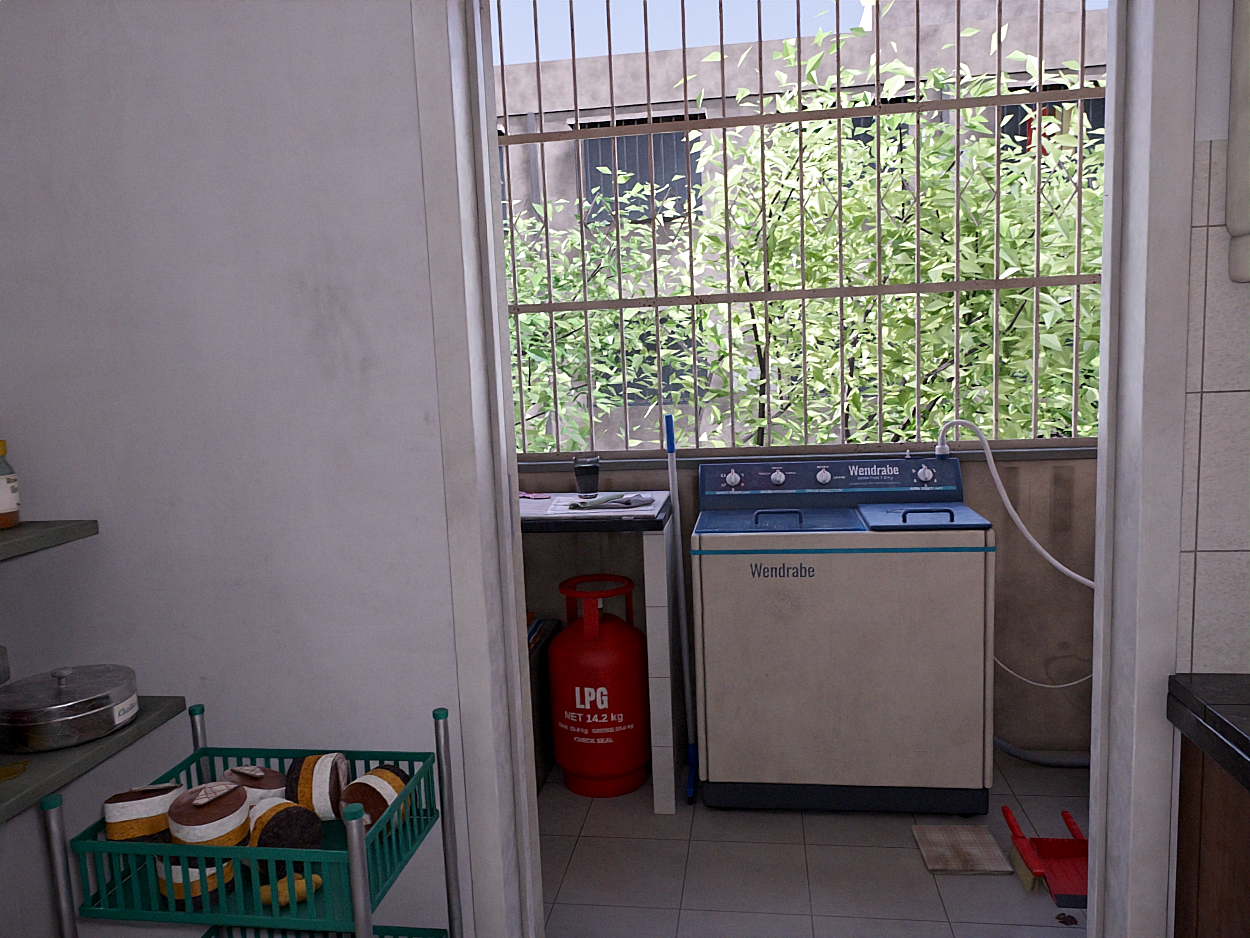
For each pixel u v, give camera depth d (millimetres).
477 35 1249
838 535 2331
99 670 1277
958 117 2642
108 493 1337
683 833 2400
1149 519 1120
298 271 1250
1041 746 2799
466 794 1303
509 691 1359
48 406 1333
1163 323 1089
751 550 2367
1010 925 1962
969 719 2344
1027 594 2744
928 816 2433
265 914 1059
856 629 2356
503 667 1340
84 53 1253
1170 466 1109
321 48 1205
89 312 1304
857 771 2405
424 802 1330
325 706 1332
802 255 2756
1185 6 1041
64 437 1336
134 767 1393
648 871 2229
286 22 1207
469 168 1237
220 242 1261
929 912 2020
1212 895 1087
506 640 1349
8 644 1396
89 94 1260
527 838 1405
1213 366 1094
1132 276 1125
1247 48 997
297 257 1247
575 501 2613
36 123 1277
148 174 1263
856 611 2350
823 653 2377
